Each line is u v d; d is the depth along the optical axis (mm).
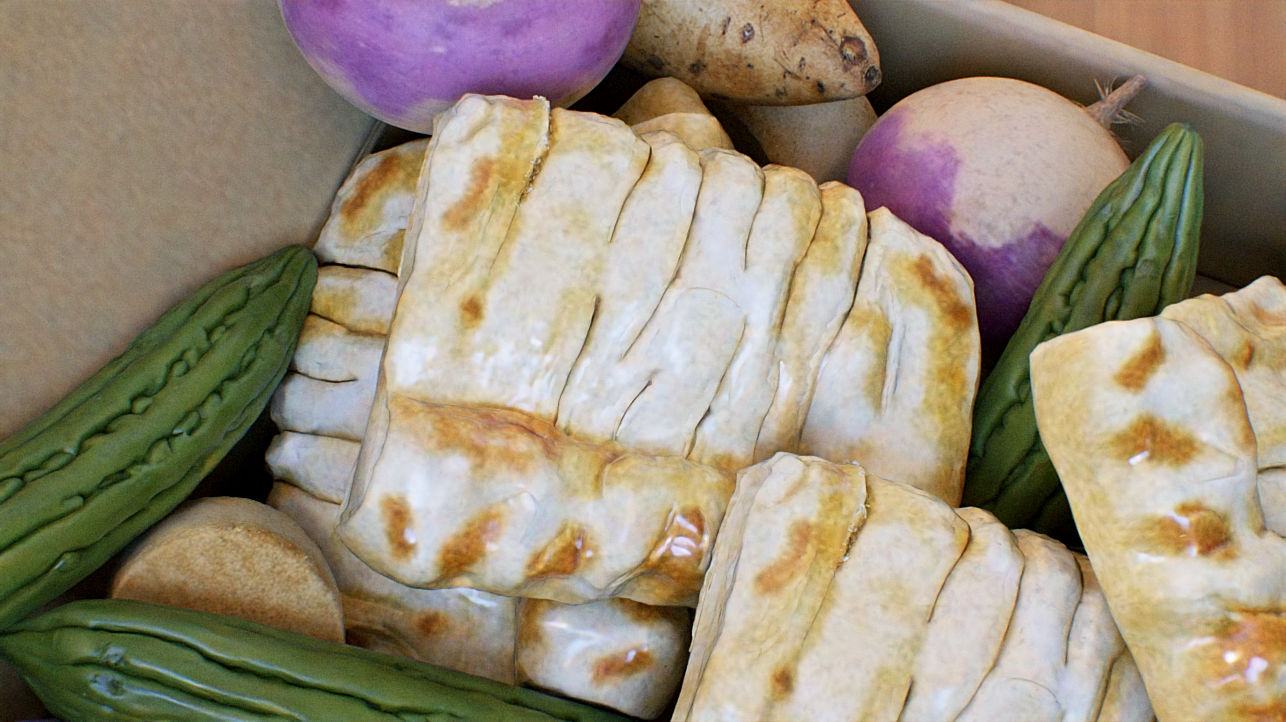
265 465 639
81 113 607
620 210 574
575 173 577
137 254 619
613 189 575
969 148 639
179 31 626
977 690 543
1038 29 679
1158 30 790
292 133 651
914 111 657
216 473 649
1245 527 531
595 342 572
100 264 612
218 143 635
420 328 566
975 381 604
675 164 577
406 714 571
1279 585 526
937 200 637
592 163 577
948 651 543
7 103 593
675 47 668
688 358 571
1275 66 783
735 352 576
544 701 590
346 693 569
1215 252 739
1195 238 592
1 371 594
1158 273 586
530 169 578
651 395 574
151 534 593
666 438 578
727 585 550
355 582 624
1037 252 634
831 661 541
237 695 559
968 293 606
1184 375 528
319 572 592
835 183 604
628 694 593
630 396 575
